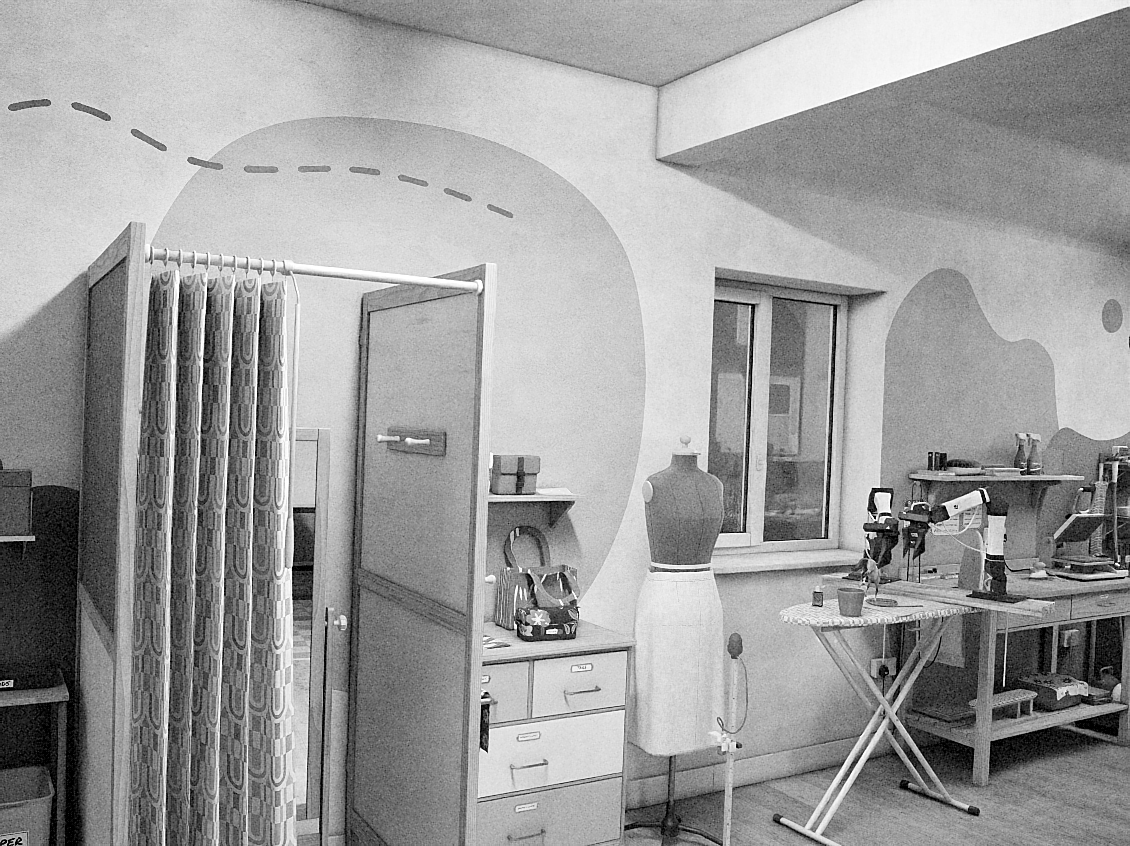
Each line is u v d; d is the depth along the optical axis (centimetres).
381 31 353.1
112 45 307.9
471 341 277.0
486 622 380.5
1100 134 450.3
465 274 279.5
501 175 379.1
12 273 295.6
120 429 225.3
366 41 350.4
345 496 350.8
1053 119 432.3
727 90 376.6
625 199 408.4
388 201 356.2
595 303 402.1
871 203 481.8
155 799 228.4
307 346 342.6
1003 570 411.0
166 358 227.4
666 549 371.5
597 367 403.4
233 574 241.8
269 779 243.8
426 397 302.6
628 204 409.2
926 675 511.4
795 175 452.5
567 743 346.3
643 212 413.1
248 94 330.0
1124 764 488.9
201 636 238.9
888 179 471.1
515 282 383.3
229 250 328.3
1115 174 507.1
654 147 415.2
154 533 231.5
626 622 413.8
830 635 474.8
